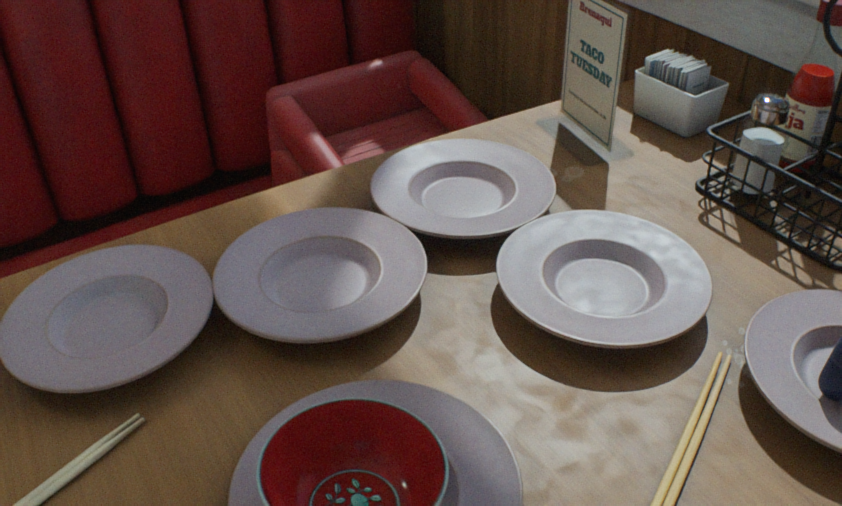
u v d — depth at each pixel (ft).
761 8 2.532
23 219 3.644
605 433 1.516
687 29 2.910
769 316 1.677
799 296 1.727
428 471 1.323
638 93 2.620
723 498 1.371
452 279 1.940
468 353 1.721
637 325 1.679
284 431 1.324
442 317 1.823
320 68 4.137
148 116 3.756
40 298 1.809
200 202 4.056
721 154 2.439
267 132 4.158
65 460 1.483
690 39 2.913
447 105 3.767
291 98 3.632
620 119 2.653
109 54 3.561
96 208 3.833
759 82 2.691
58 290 1.839
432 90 3.838
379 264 1.902
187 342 1.659
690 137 2.538
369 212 2.061
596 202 2.215
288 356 1.727
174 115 3.823
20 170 3.527
